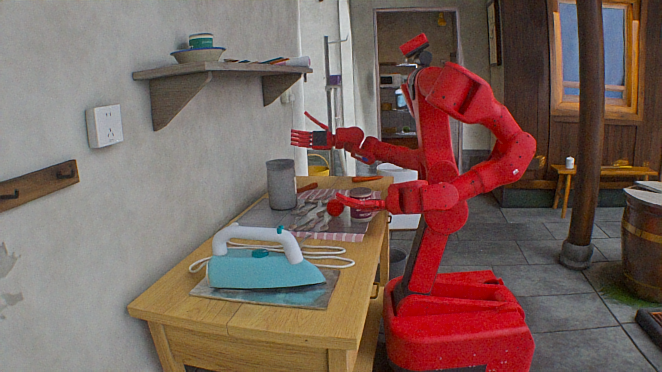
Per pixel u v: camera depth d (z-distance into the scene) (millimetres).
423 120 1302
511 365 1313
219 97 1370
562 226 3123
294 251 888
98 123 743
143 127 954
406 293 1480
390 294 1617
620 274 2176
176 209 1116
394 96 8329
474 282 1653
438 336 1305
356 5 4254
